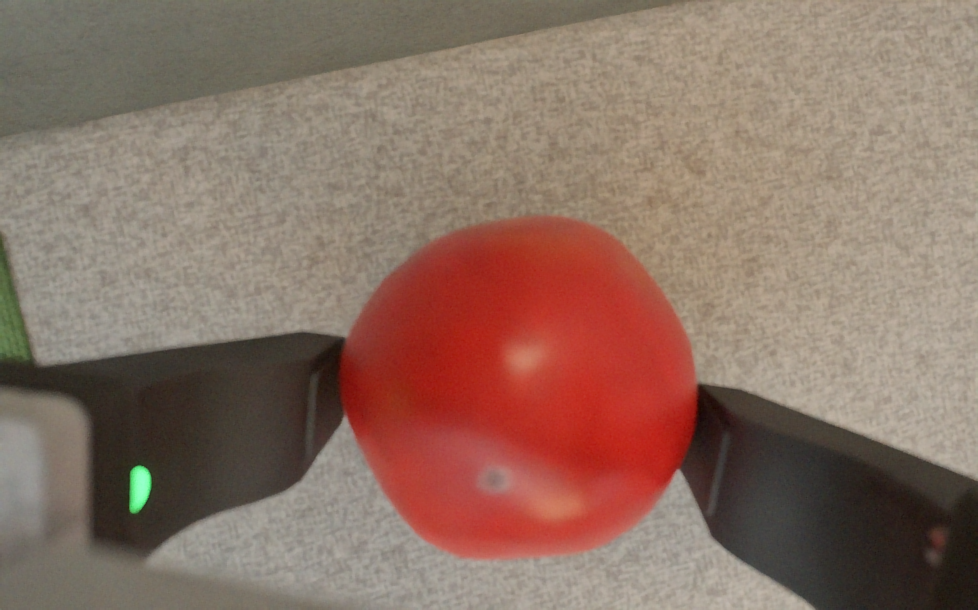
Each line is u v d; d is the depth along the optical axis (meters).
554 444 0.084
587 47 0.153
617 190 0.152
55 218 0.141
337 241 0.146
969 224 0.161
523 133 0.151
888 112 0.159
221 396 0.085
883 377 0.158
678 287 0.153
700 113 0.155
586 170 0.152
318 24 0.355
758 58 0.156
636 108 0.153
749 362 0.155
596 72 0.153
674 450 0.093
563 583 0.149
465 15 0.387
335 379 0.108
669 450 0.092
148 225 0.143
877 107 0.159
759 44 0.157
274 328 0.145
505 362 0.083
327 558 0.144
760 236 0.155
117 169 0.142
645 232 0.153
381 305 0.095
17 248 0.140
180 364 0.084
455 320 0.085
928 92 0.160
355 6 0.345
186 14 0.314
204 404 0.084
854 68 0.159
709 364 0.154
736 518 0.093
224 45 0.354
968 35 0.162
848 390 0.157
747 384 0.154
